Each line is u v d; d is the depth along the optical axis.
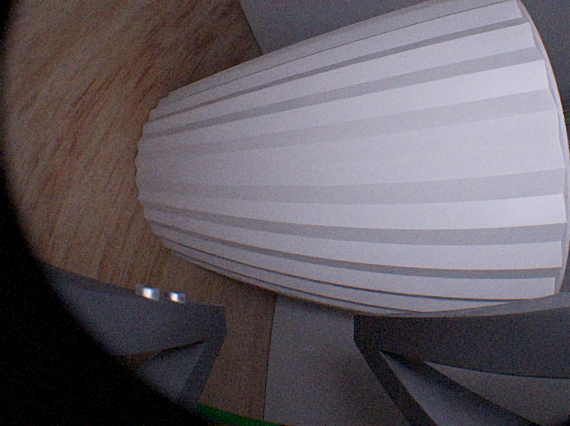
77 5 0.155
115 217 0.176
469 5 0.188
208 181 0.179
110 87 0.191
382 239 0.149
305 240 0.163
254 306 0.317
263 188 0.166
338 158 0.158
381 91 0.159
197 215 0.184
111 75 0.193
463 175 0.136
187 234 0.195
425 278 0.149
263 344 0.304
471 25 0.171
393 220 0.145
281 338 0.323
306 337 0.324
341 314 0.346
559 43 0.423
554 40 0.420
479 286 0.141
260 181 0.167
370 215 0.149
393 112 0.157
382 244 0.151
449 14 0.188
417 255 0.145
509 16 0.165
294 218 0.160
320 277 0.166
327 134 0.162
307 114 0.170
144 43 0.230
